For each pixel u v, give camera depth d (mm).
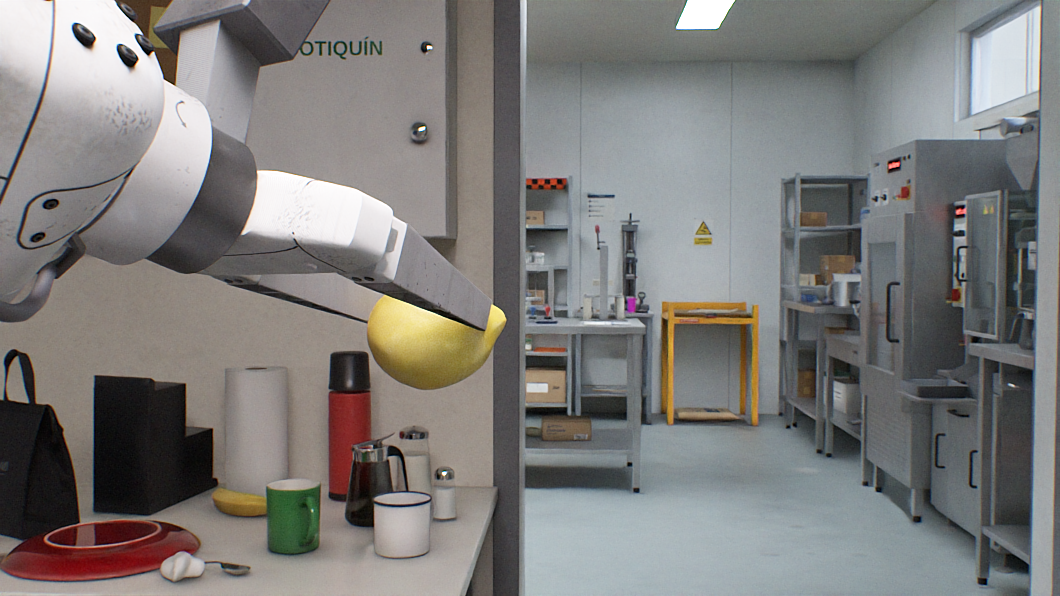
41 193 270
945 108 5854
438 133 1799
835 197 7825
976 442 4039
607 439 5500
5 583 1361
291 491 1489
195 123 396
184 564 1358
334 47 1802
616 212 7909
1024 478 3851
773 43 7182
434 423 1971
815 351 7873
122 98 271
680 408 7653
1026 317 3481
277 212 417
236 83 436
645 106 7870
